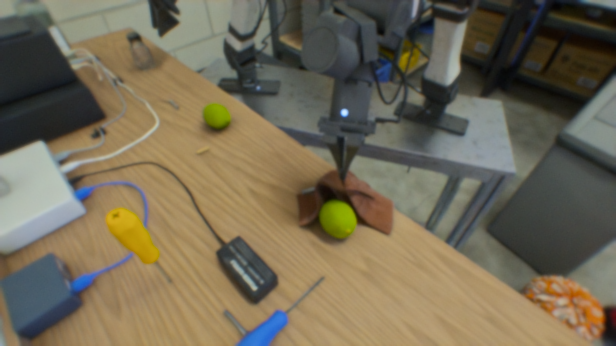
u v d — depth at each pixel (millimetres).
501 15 2391
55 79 703
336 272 492
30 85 677
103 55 1028
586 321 1045
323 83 990
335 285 477
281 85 982
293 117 863
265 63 1634
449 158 744
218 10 1518
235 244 495
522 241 1382
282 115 870
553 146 1113
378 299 462
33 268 457
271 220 563
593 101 1027
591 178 1049
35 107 663
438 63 676
